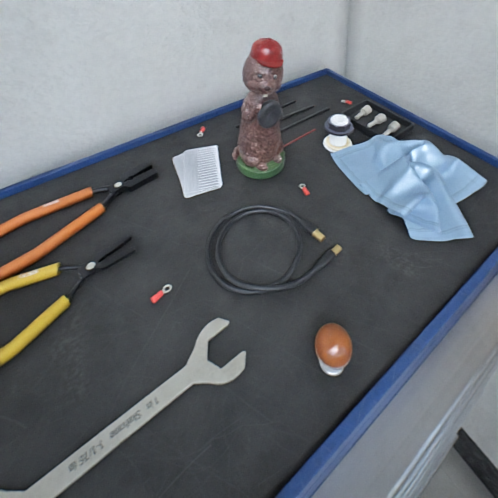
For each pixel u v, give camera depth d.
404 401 0.290
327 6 0.713
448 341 0.328
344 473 0.255
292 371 0.283
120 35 0.491
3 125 0.446
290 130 0.572
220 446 0.246
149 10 0.502
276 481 0.231
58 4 0.432
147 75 0.537
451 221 0.393
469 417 0.819
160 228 0.407
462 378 0.303
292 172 0.485
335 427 0.253
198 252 0.379
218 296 0.337
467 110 0.595
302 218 0.407
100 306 0.331
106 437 0.248
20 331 0.313
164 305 0.331
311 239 0.391
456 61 0.586
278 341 0.302
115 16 0.477
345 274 0.354
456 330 0.336
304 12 0.682
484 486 0.834
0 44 0.413
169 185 0.468
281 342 0.302
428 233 0.393
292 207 0.431
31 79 0.446
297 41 0.700
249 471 0.235
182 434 0.251
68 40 0.454
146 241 0.392
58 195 0.455
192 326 0.314
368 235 0.394
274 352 0.295
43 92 0.460
